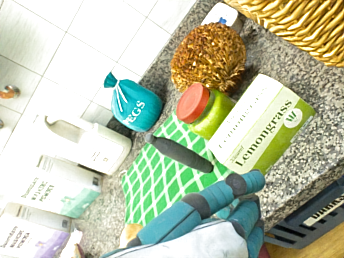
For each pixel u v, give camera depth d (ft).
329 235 1.979
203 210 0.600
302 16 1.032
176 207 0.589
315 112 1.231
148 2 2.388
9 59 2.506
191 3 2.441
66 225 3.256
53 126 2.570
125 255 0.488
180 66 1.653
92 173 3.047
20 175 3.303
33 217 3.075
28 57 2.519
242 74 1.762
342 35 1.118
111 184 2.825
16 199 2.900
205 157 1.745
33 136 3.013
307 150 1.191
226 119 1.339
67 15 2.361
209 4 2.410
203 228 0.559
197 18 2.465
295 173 1.190
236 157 1.218
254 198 0.711
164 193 1.948
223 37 1.546
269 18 1.076
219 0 2.402
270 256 2.268
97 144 2.636
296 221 1.585
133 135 2.914
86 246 2.664
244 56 1.652
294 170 1.200
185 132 2.072
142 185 2.266
